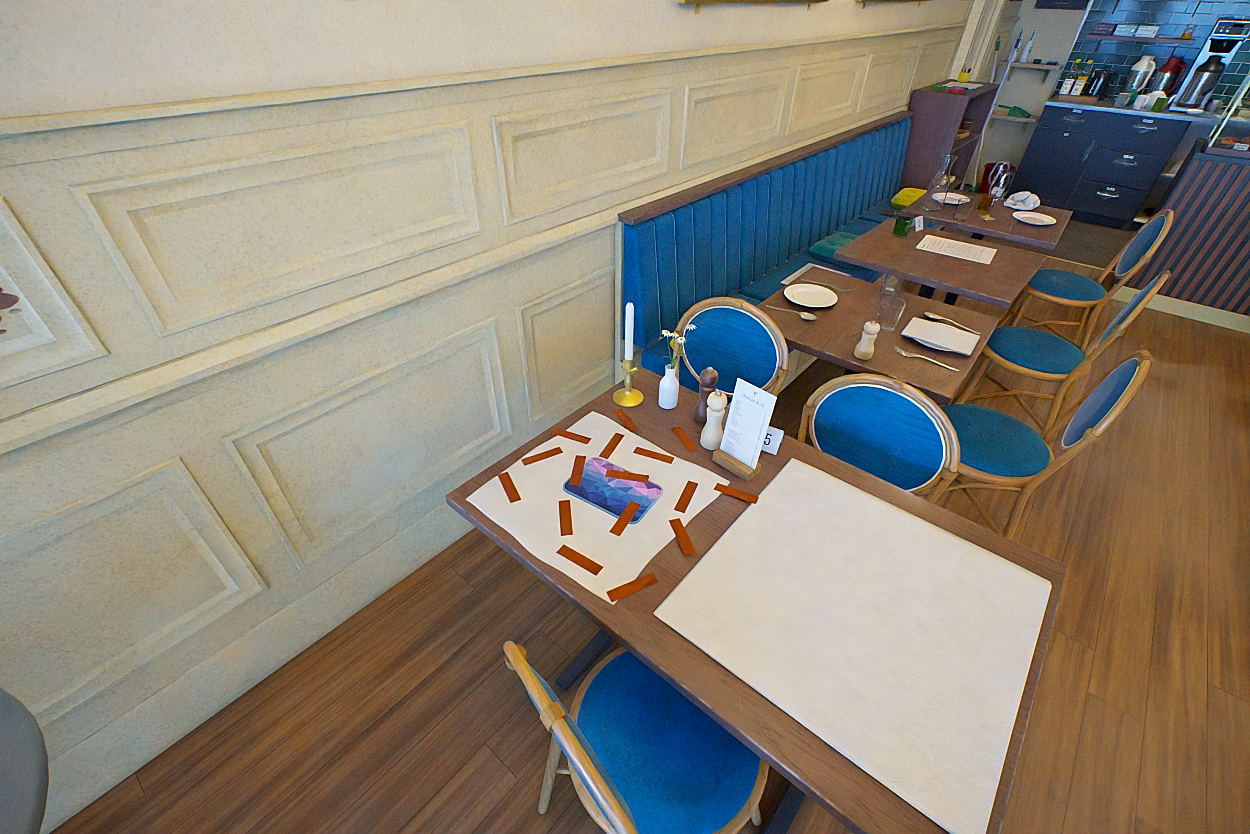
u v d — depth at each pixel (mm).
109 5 863
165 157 983
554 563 1070
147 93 936
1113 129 4592
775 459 1320
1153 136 4464
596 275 2020
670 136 2013
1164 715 1589
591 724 1087
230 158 1055
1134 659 1722
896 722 846
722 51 2006
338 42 1116
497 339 1776
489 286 1669
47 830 1317
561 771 1246
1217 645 1764
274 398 1312
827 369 2998
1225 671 1697
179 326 1099
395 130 1267
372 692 1598
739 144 2395
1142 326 3457
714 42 2001
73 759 1297
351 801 1386
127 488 1150
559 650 1709
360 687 1608
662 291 2178
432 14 1230
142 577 1258
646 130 1919
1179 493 2301
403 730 1519
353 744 1489
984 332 1832
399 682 1622
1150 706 1609
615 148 1840
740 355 1728
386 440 1622
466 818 1362
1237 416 2732
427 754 1473
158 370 1104
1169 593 1915
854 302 1989
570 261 1894
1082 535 2112
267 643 1579
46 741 1242
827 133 3020
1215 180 3203
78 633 1204
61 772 1287
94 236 955
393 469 1688
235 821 1348
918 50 3554
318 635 1713
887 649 939
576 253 1900
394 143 1275
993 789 775
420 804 1383
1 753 517
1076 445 1495
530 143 1572
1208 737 1544
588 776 680
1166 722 1574
